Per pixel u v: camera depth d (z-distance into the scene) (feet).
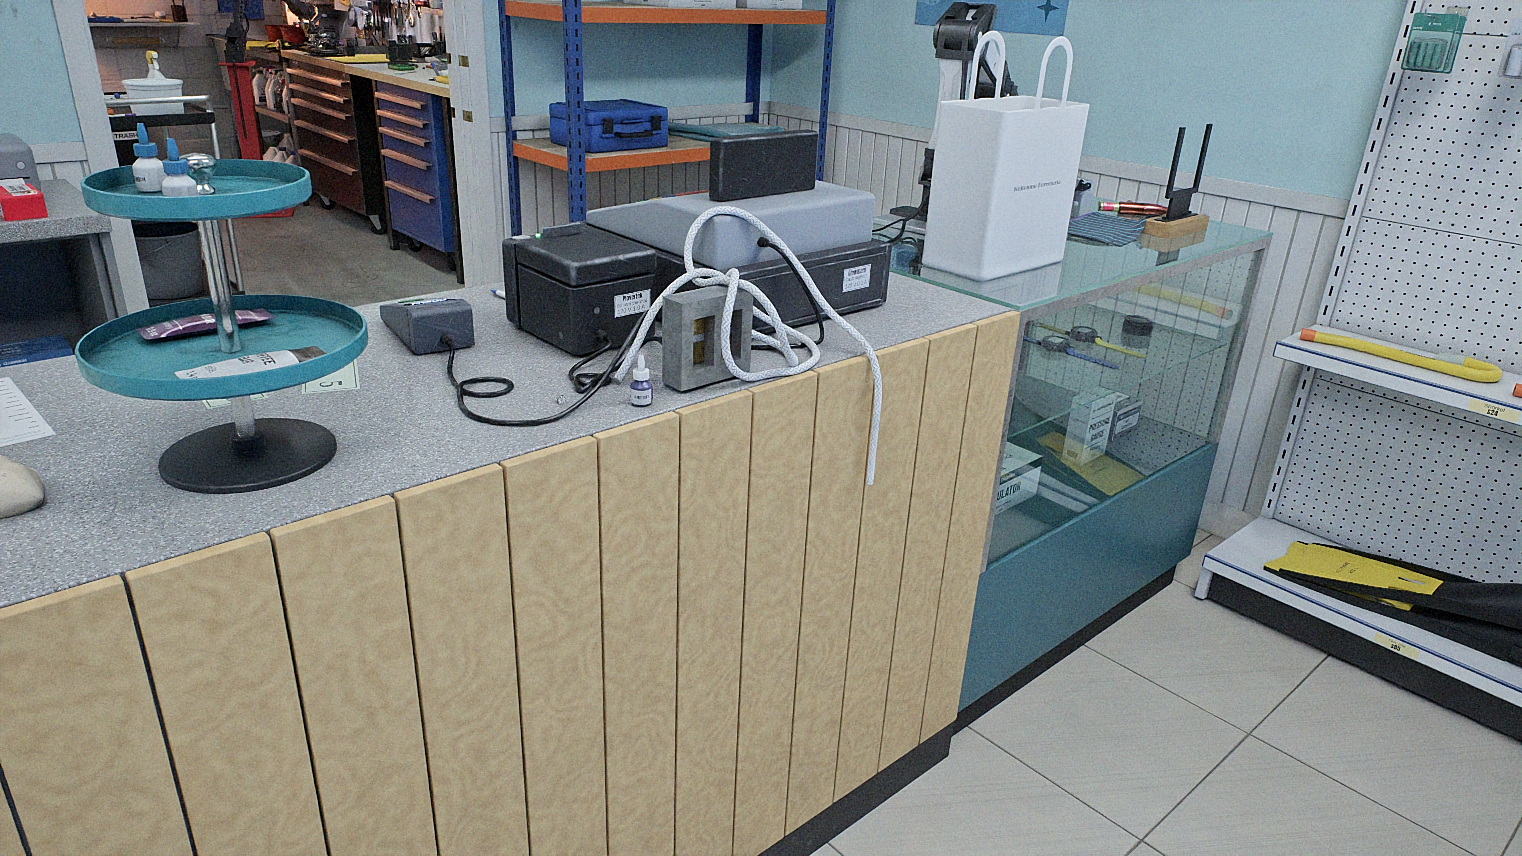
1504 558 7.787
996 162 5.672
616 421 3.892
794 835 5.740
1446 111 7.354
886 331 5.033
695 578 4.390
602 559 3.985
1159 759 6.814
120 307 7.454
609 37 10.915
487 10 9.918
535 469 3.608
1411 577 7.881
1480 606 7.258
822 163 11.880
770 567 4.721
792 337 4.887
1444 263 7.599
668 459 4.037
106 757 2.919
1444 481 7.963
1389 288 7.914
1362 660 7.765
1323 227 8.322
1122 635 8.106
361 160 17.912
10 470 3.061
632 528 4.031
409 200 16.743
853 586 5.274
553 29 10.450
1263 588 8.098
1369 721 7.268
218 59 23.182
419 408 3.924
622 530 3.998
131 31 21.903
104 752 2.910
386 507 3.257
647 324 4.278
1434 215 7.570
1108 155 9.553
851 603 5.290
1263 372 8.979
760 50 12.212
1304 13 8.034
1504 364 7.474
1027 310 5.592
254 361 3.122
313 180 19.837
